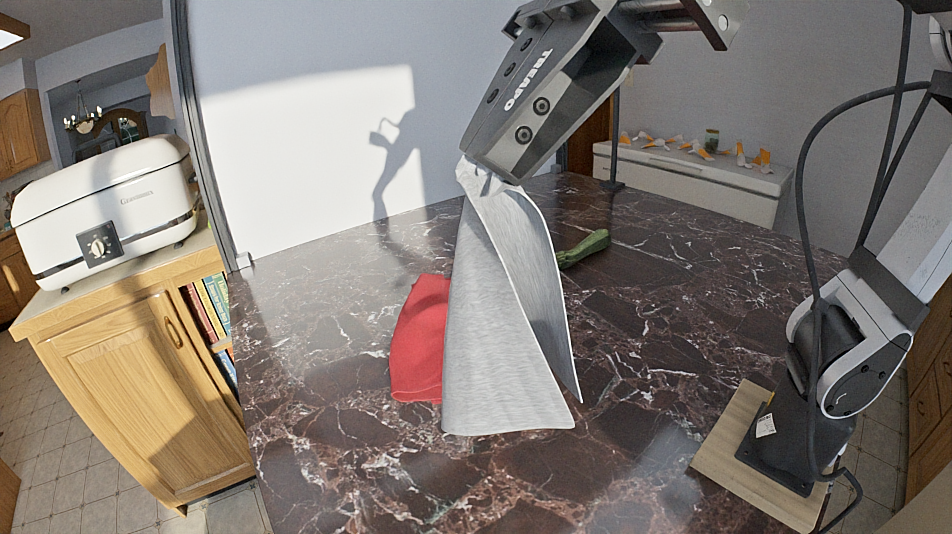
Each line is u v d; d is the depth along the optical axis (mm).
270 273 671
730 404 323
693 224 801
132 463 637
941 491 298
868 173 1164
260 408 363
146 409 662
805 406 211
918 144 901
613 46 128
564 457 313
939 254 128
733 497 241
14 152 1435
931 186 143
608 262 656
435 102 898
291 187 741
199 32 498
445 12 818
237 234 691
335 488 282
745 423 296
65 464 781
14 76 1209
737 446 275
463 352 185
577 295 566
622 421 345
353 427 350
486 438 340
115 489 798
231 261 673
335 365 438
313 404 376
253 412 356
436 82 879
